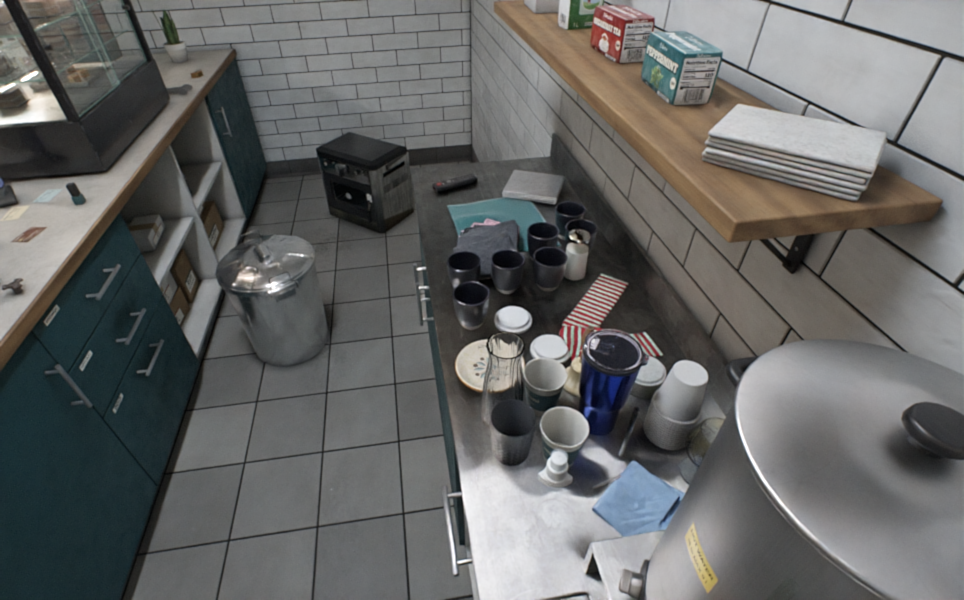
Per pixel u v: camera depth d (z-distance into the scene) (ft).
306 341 7.411
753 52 2.660
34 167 5.766
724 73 2.900
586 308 3.987
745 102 2.571
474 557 2.557
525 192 5.300
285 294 6.594
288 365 7.536
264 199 11.580
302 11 10.277
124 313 5.445
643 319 3.897
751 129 1.956
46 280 4.355
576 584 2.447
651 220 3.962
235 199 9.922
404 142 12.408
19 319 3.964
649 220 3.995
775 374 1.337
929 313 1.899
